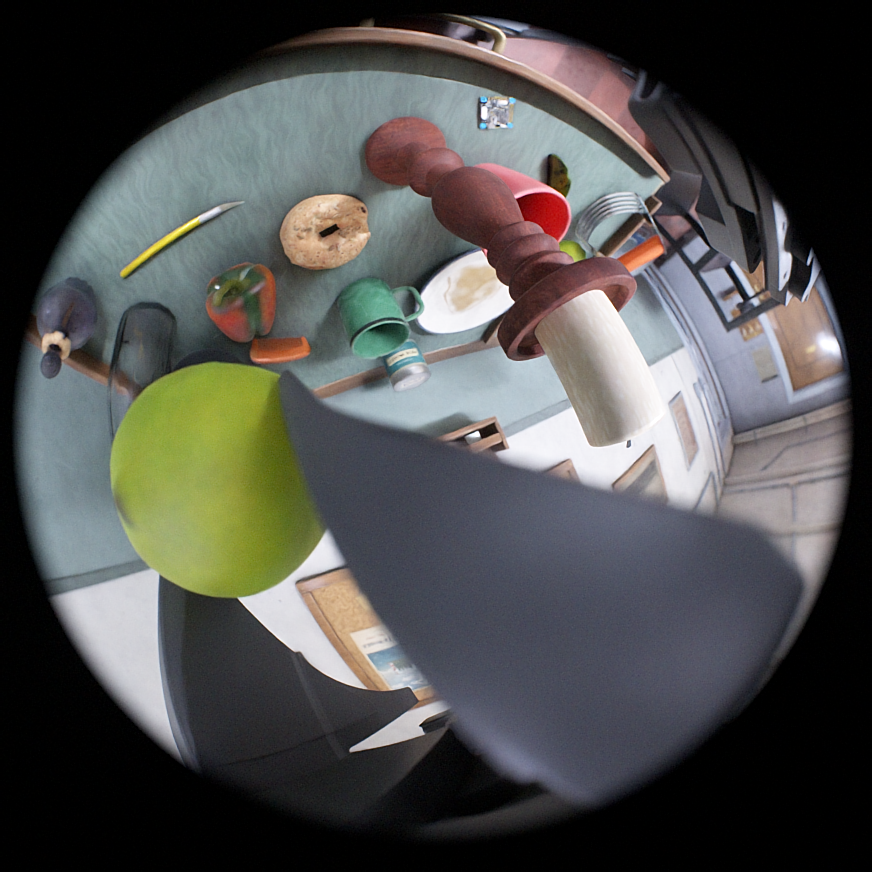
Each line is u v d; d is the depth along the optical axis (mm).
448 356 666
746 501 693
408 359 469
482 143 122
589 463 715
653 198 172
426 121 89
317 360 416
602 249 334
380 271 277
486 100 70
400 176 141
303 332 325
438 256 286
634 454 778
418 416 633
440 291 366
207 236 110
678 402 958
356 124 80
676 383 1012
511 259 88
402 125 88
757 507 567
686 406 973
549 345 89
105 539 180
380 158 116
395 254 257
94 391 224
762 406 892
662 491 775
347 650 438
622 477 719
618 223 259
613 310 71
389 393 631
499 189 82
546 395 733
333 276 250
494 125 99
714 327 1222
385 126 87
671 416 916
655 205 179
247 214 117
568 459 679
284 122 54
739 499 768
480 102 73
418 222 217
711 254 459
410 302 371
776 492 464
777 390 681
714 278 982
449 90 60
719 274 906
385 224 205
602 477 716
